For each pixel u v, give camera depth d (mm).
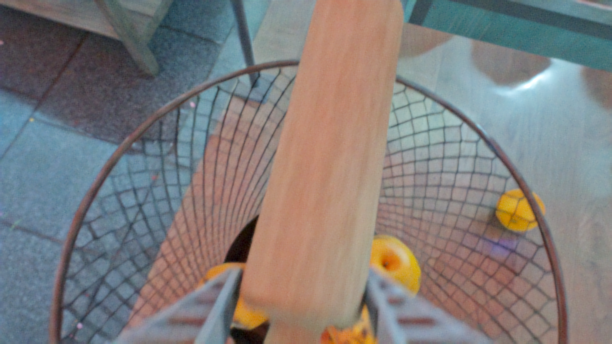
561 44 784
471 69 672
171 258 541
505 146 619
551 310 530
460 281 540
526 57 684
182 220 561
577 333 520
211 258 543
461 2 757
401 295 103
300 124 122
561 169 607
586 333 521
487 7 749
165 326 91
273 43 681
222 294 102
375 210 121
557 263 225
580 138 628
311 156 114
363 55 129
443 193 587
